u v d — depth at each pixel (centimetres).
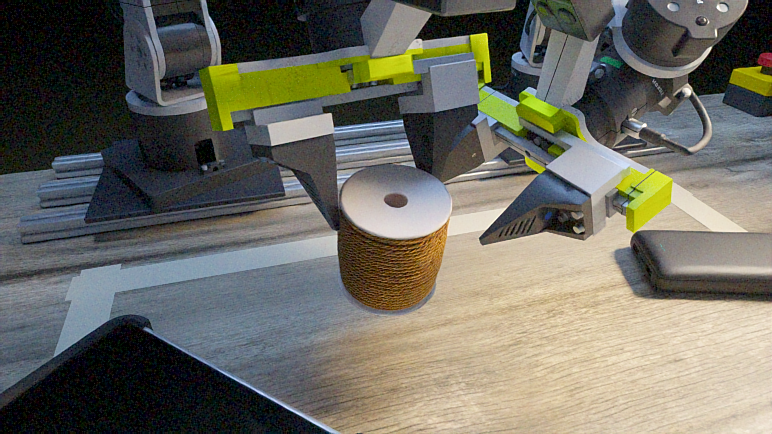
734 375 36.6
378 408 34.3
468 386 35.8
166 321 41.1
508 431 32.8
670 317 41.6
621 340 39.5
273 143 27.5
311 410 34.1
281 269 46.8
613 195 31.8
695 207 56.0
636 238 47.7
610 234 51.6
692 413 34.0
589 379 36.3
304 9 28.9
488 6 22.4
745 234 47.2
